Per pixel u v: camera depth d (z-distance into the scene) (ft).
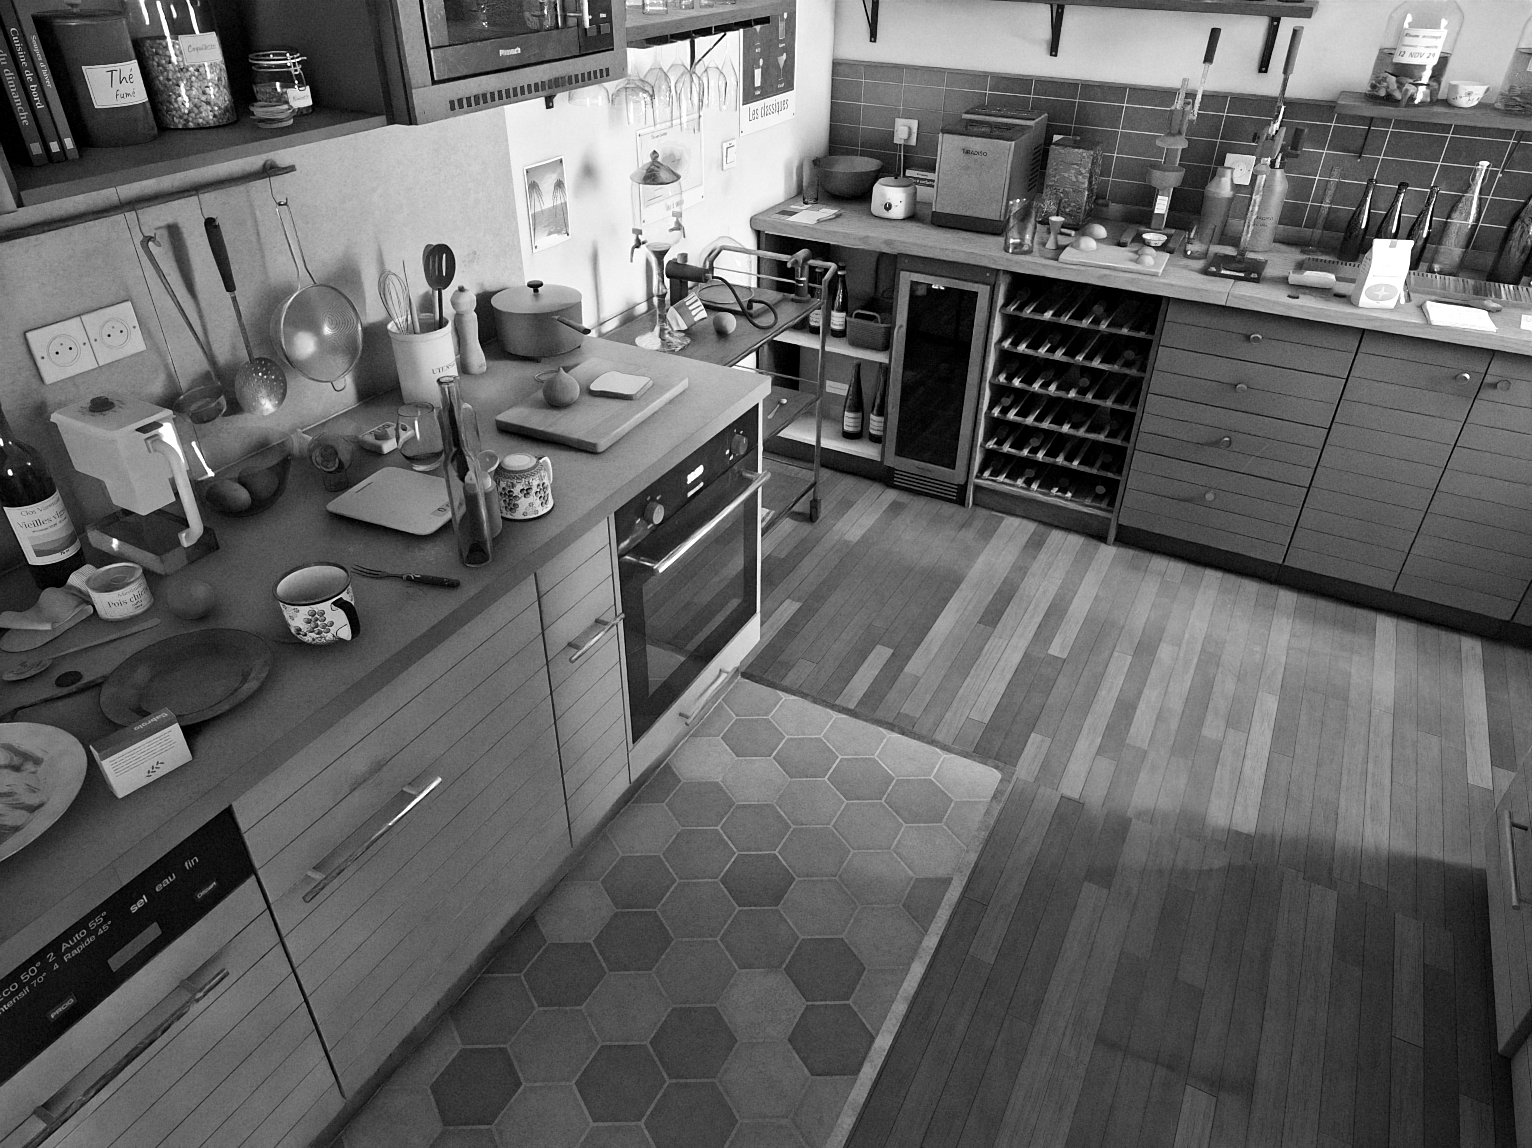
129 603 4.927
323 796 4.681
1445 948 6.939
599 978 6.672
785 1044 6.307
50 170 4.288
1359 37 9.454
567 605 6.044
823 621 9.948
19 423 5.131
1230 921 7.101
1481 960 6.864
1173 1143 5.836
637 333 9.267
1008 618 10.025
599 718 6.751
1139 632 9.860
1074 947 6.911
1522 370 8.516
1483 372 8.656
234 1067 4.649
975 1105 6.005
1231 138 10.309
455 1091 6.037
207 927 4.286
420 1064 6.173
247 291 6.044
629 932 6.968
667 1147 5.784
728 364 8.710
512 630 5.625
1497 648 9.717
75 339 5.229
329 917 4.941
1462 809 7.998
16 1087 3.701
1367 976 6.752
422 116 5.435
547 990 6.596
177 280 5.650
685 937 6.940
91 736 4.272
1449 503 9.274
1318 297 9.064
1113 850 7.614
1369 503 9.602
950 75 11.289
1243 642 9.748
